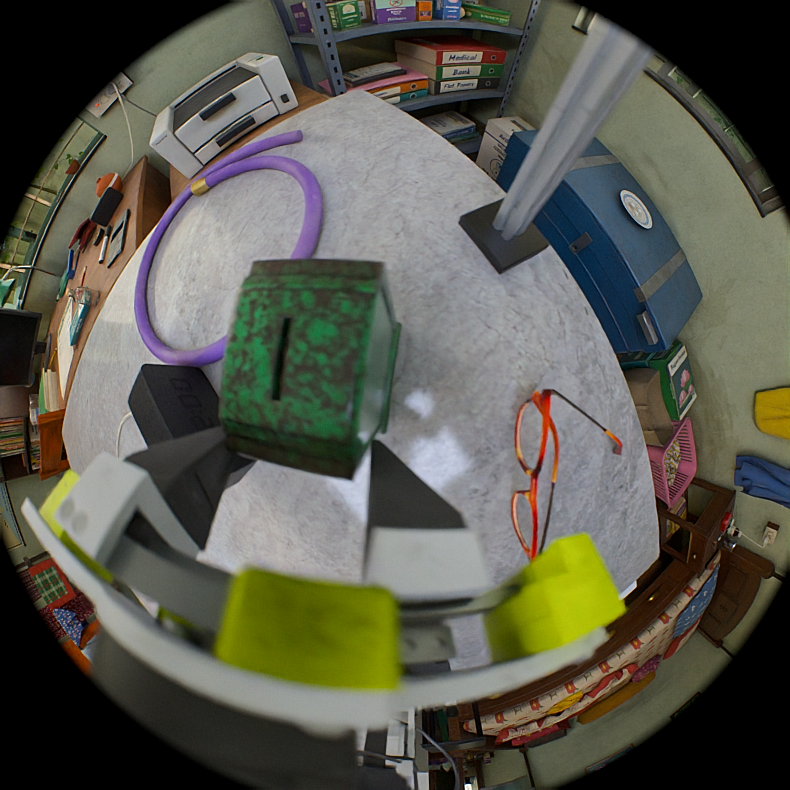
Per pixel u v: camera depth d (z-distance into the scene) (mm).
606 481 184
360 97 176
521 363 184
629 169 426
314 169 183
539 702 476
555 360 182
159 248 191
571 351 182
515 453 186
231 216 187
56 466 237
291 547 195
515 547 188
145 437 119
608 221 406
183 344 192
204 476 64
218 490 73
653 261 403
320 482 191
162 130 155
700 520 524
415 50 304
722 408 495
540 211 572
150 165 298
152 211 325
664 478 729
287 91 265
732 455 443
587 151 395
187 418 140
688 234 372
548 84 356
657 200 412
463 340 184
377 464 87
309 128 180
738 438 402
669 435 673
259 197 185
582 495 185
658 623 442
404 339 186
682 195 292
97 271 261
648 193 428
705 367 555
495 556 189
